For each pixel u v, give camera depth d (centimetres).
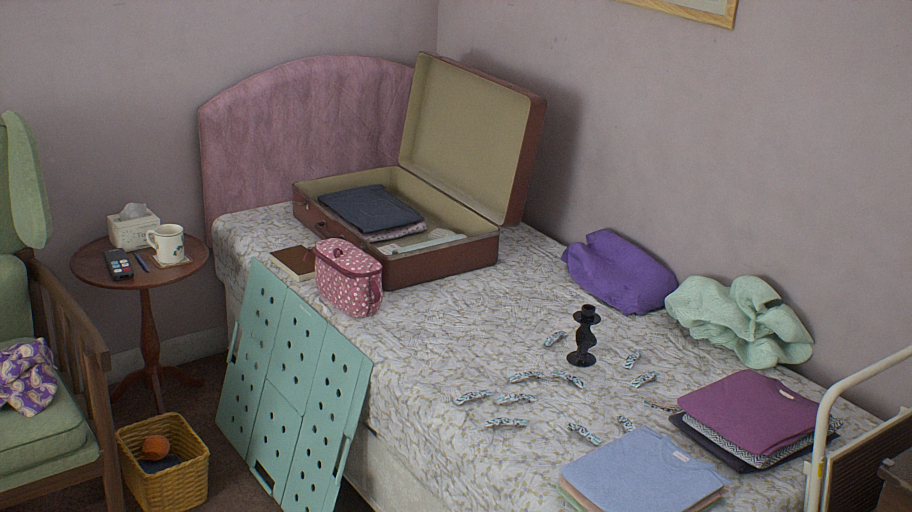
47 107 261.4
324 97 305.3
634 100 260.9
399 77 320.2
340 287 240.6
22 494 215.6
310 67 299.0
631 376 223.7
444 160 303.9
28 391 219.1
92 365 215.2
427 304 251.2
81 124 268.9
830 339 225.3
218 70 287.7
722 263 247.7
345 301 240.1
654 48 250.8
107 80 268.6
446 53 329.9
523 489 185.4
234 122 290.3
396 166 315.2
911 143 198.2
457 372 221.7
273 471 259.8
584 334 225.1
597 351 233.5
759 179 232.1
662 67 250.0
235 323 279.2
